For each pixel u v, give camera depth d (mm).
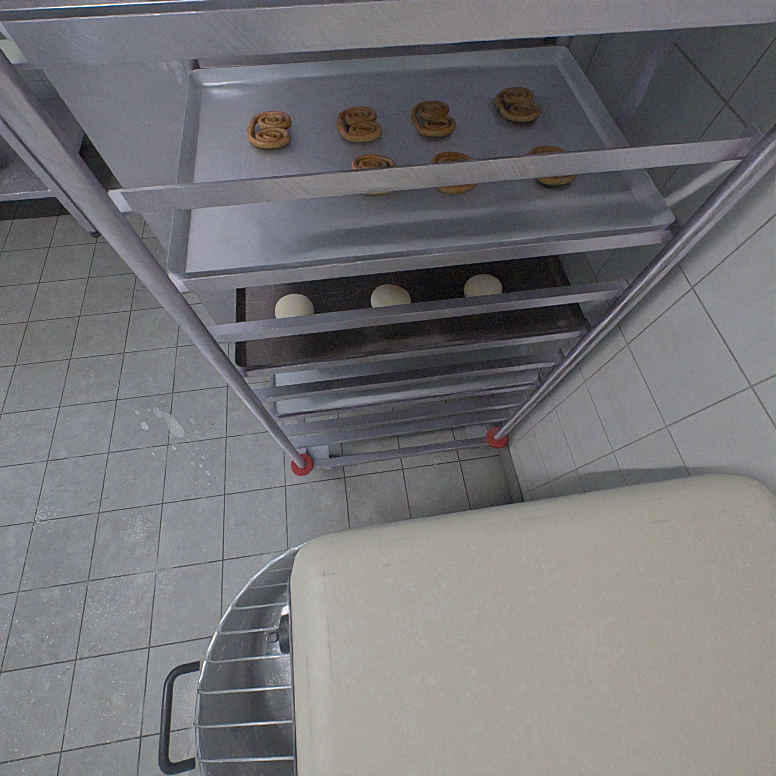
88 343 1507
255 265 425
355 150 541
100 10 226
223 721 603
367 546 359
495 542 359
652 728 302
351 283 719
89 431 1357
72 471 1298
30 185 1531
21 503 1252
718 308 490
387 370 890
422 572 346
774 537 362
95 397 1412
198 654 1088
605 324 610
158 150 815
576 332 660
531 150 527
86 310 1571
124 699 1043
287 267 437
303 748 303
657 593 341
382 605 335
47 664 1073
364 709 304
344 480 1297
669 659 321
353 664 316
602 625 330
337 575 344
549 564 350
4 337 1513
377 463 1323
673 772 291
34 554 1190
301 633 333
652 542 359
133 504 1256
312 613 335
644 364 627
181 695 1048
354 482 1295
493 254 451
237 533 1223
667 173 540
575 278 784
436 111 563
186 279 418
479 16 247
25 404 1397
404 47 714
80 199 294
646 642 326
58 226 1763
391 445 1350
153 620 1121
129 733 1013
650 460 641
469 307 544
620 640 326
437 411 967
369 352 638
